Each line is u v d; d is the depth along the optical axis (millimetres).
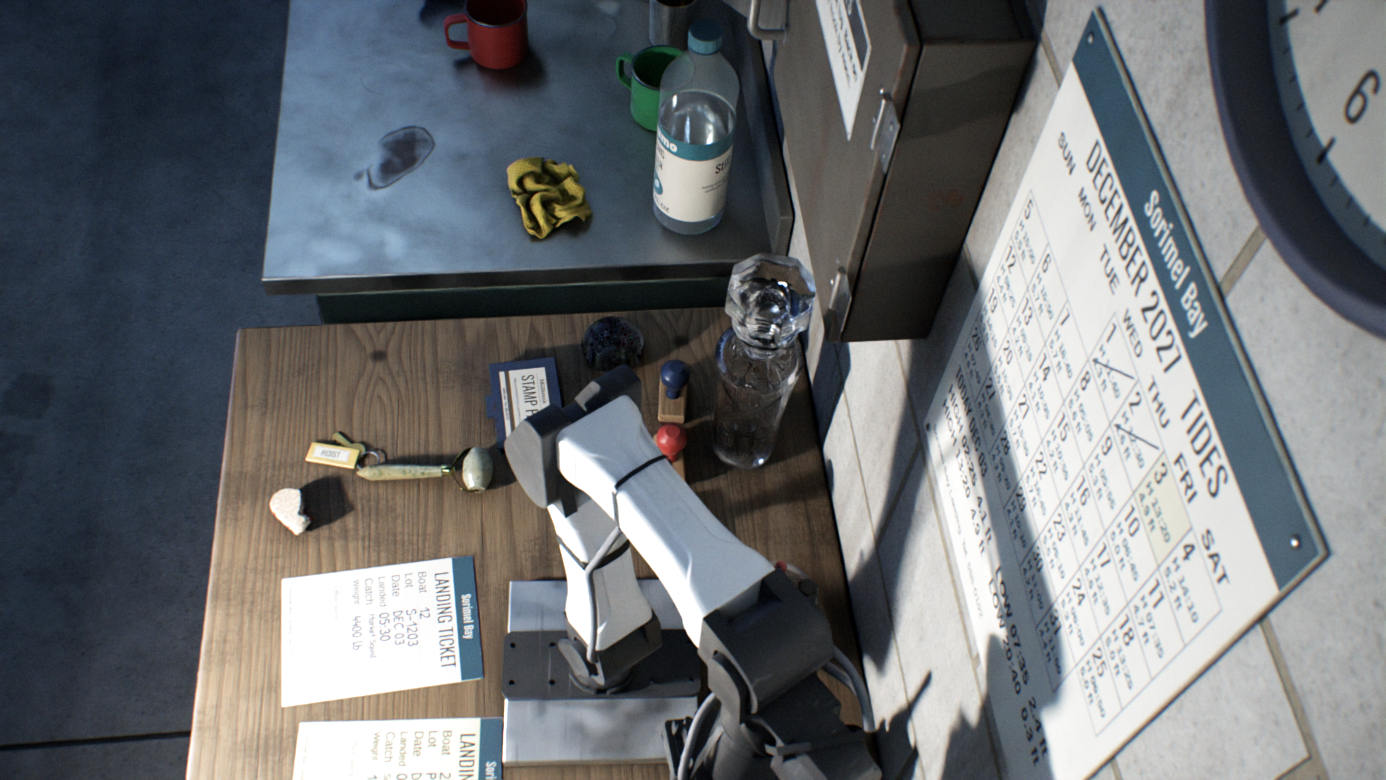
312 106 1754
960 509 997
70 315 2595
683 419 1491
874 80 874
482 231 1649
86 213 2745
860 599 1355
